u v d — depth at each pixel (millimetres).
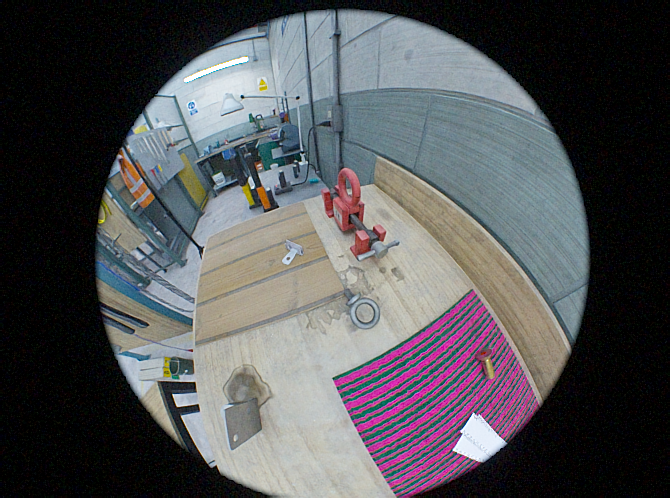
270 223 367
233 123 1964
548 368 84
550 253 104
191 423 451
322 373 178
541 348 106
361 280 268
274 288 257
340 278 271
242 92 1578
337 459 100
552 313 99
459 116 158
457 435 97
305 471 85
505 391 116
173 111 1008
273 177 796
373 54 199
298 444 112
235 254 308
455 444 89
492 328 188
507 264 170
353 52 236
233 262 294
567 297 78
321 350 198
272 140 1142
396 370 173
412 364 176
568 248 75
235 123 1985
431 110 199
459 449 80
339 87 400
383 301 243
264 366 180
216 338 195
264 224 366
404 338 204
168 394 195
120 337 287
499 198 165
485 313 207
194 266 1380
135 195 649
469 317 207
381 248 234
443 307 228
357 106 382
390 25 105
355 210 281
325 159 887
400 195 385
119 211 510
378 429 124
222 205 2174
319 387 166
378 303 241
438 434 106
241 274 275
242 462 78
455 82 121
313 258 296
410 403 142
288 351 196
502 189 155
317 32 260
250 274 275
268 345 200
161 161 991
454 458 74
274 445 107
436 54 105
